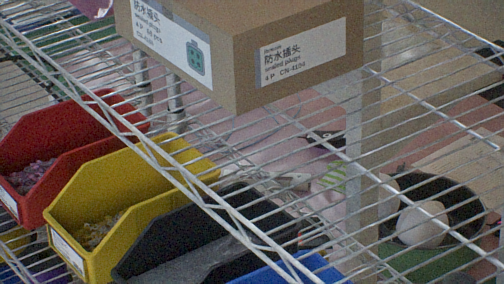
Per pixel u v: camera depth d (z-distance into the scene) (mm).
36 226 1998
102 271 1860
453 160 2660
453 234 1212
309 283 1755
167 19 1451
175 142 1997
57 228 1885
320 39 1421
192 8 1402
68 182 1933
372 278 2119
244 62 1369
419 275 2285
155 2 1461
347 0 1420
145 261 1824
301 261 1731
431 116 2051
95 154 1995
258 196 1849
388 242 2260
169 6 1436
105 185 1968
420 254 2259
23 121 2060
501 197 2541
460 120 2793
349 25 1439
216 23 1370
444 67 2083
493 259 1175
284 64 1405
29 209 1974
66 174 1982
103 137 2161
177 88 2255
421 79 2053
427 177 2456
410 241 2247
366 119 1938
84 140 2142
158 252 1832
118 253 1861
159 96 2929
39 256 2578
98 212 1982
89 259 1838
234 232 1263
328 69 1450
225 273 1731
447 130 2761
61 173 1975
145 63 2341
